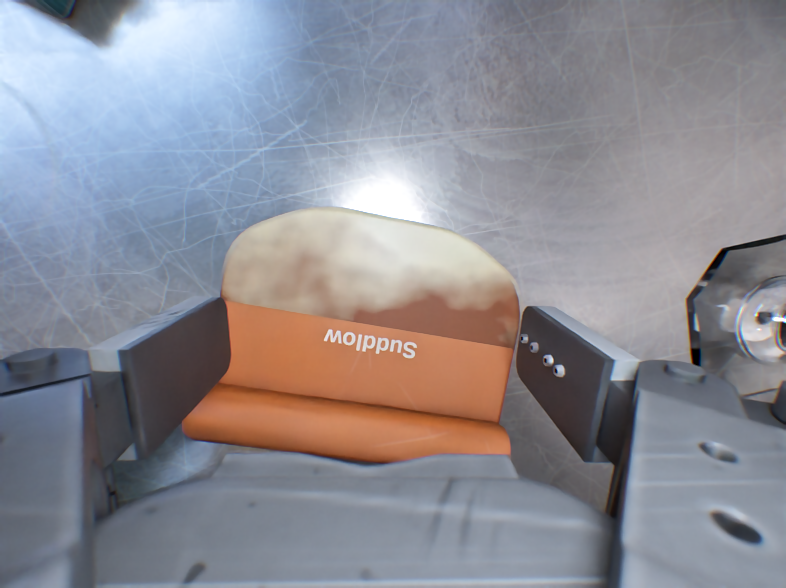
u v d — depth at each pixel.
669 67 0.147
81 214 0.133
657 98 0.148
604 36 0.143
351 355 0.140
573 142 0.147
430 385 0.144
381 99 0.138
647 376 0.054
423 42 0.137
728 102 0.151
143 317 0.140
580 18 0.141
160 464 0.147
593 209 0.151
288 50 0.133
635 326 0.159
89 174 0.132
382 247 0.137
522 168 0.146
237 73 0.132
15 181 0.130
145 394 0.062
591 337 0.072
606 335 0.158
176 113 0.132
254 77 0.133
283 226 0.133
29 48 0.126
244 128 0.135
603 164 0.149
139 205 0.135
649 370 0.056
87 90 0.129
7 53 0.125
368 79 0.137
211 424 0.124
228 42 0.131
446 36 0.137
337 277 0.137
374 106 0.138
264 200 0.139
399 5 0.135
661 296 0.158
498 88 0.141
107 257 0.136
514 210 0.148
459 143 0.143
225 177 0.136
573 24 0.141
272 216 0.140
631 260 0.155
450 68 0.139
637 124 0.148
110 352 0.058
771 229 0.159
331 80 0.136
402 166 0.142
